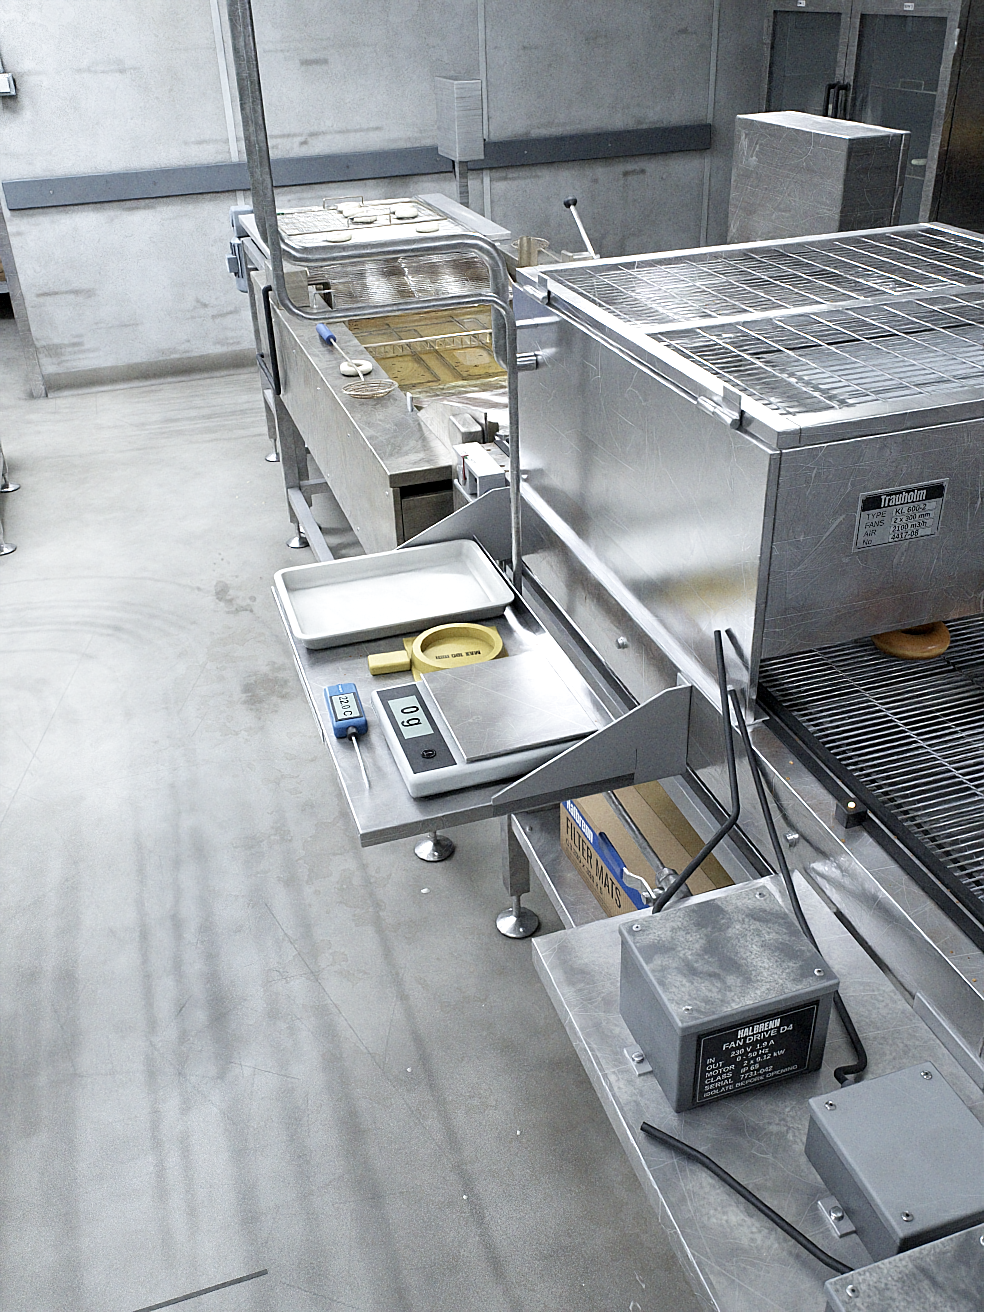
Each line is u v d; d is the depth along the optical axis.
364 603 1.692
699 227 6.240
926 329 1.465
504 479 1.821
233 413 5.308
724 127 6.019
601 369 1.394
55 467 4.799
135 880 2.585
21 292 5.360
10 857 2.669
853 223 2.079
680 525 1.265
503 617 1.647
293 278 3.164
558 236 6.023
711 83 5.886
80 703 3.226
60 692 3.280
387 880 2.556
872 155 2.027
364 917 2.459
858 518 1.122
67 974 2.348
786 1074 0.912
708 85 5.888
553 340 1.531
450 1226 1.850
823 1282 0.777
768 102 5.579
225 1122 2.032
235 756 2.981
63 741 3.068
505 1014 2.218
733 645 1.198
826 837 1.068
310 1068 2.126
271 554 4.008
